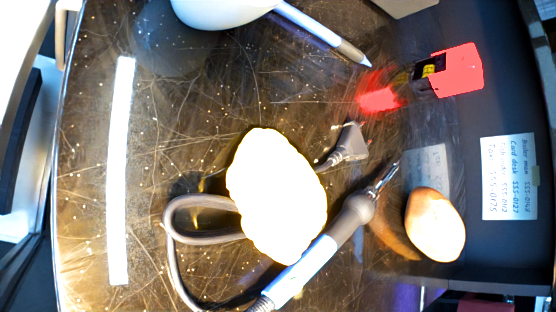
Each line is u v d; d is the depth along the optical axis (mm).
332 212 238
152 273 145
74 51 129
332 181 242
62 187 121
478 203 464
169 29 166
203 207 169
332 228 210
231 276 175
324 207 182
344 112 262
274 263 196
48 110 675
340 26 278
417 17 435
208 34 183
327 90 251
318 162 233
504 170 428
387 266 285
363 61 280
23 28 178
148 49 156
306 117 231
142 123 151
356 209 224
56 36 229
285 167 184
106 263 130
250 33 205
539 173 376
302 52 237
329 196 237
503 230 419
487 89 458
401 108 337
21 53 178
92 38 135
